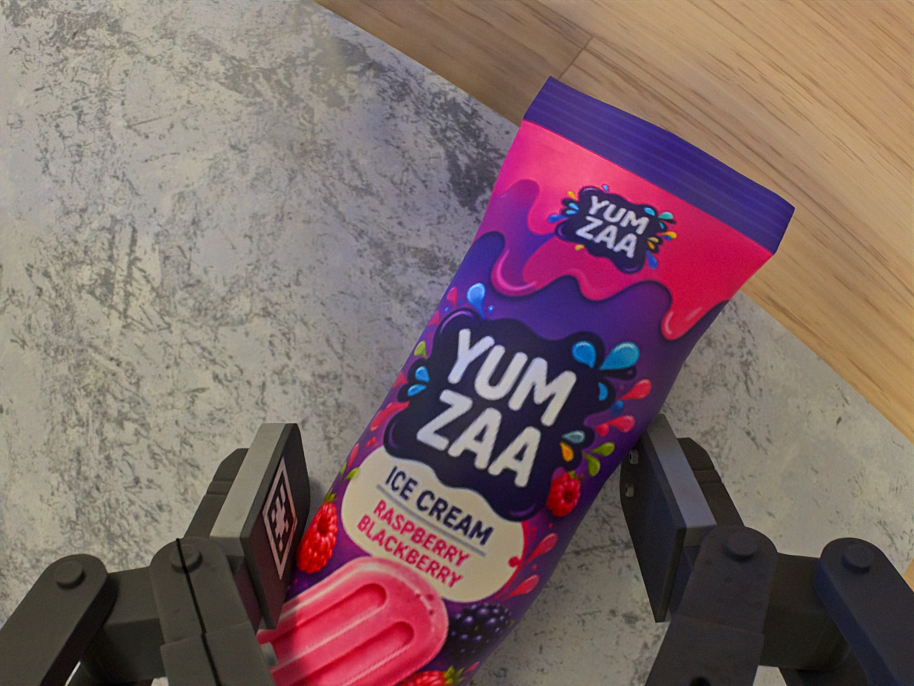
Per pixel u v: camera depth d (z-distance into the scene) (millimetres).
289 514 121
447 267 148
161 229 151
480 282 122
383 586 113
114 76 155
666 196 127
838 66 153
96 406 148
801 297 148
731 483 143
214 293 149
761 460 143
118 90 154
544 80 153
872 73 152
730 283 120
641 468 119
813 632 83
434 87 152
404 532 111
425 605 111
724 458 144
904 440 142
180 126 153
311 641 114
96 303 150
